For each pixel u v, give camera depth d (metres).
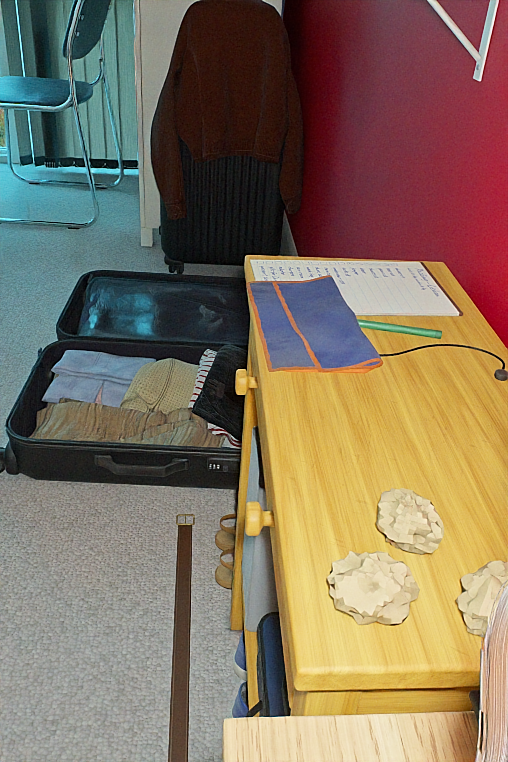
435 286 0.845
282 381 0.647
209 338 1.982
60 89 2.818
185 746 1.082
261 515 0.587
